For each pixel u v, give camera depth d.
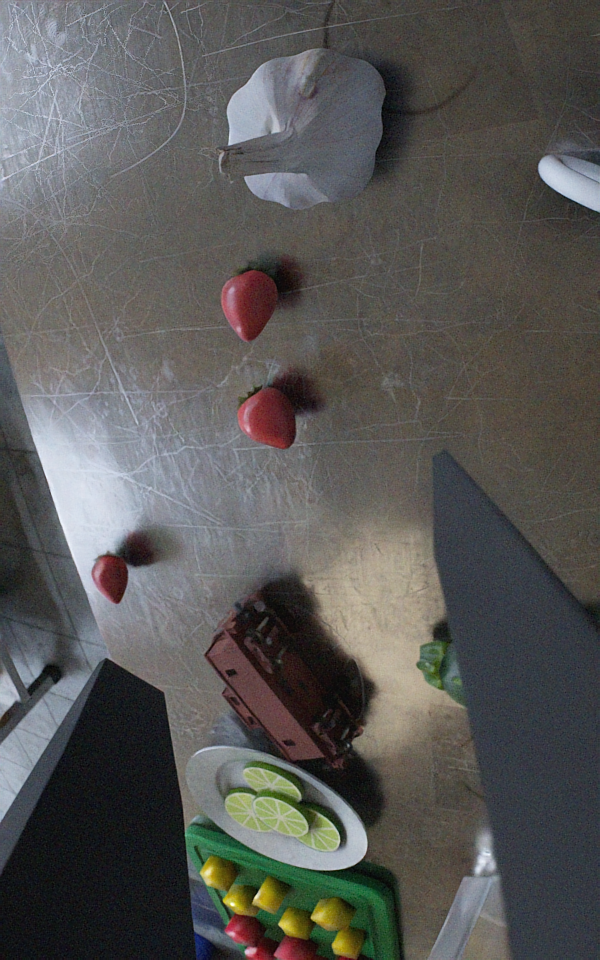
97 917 0.073
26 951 0.065
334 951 0.558
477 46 0.219
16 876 0.069
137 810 0.085
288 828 0.497
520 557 0.050
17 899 0.067
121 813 0.083
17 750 2.705
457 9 0.214
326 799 0.479
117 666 0.095
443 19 0.219
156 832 0.085
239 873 0.588
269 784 0.484
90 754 0.083
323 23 0.236
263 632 0.406
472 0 0.210
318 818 0.483
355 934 0.556
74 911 0.072
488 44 0.217
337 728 0.424
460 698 0.336
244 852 0.562
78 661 2.097
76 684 2.178
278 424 0.316
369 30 0.232
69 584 1.907
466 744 0.400
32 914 0.068
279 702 0.396
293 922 0.571
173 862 0.085
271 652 0.403
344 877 0.526
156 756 0.091
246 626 0.396
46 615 2.042
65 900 0.072
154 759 0.091
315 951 0.613
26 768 2.769
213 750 0.480
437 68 0.230
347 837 0.482
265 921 0.631
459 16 0.216
